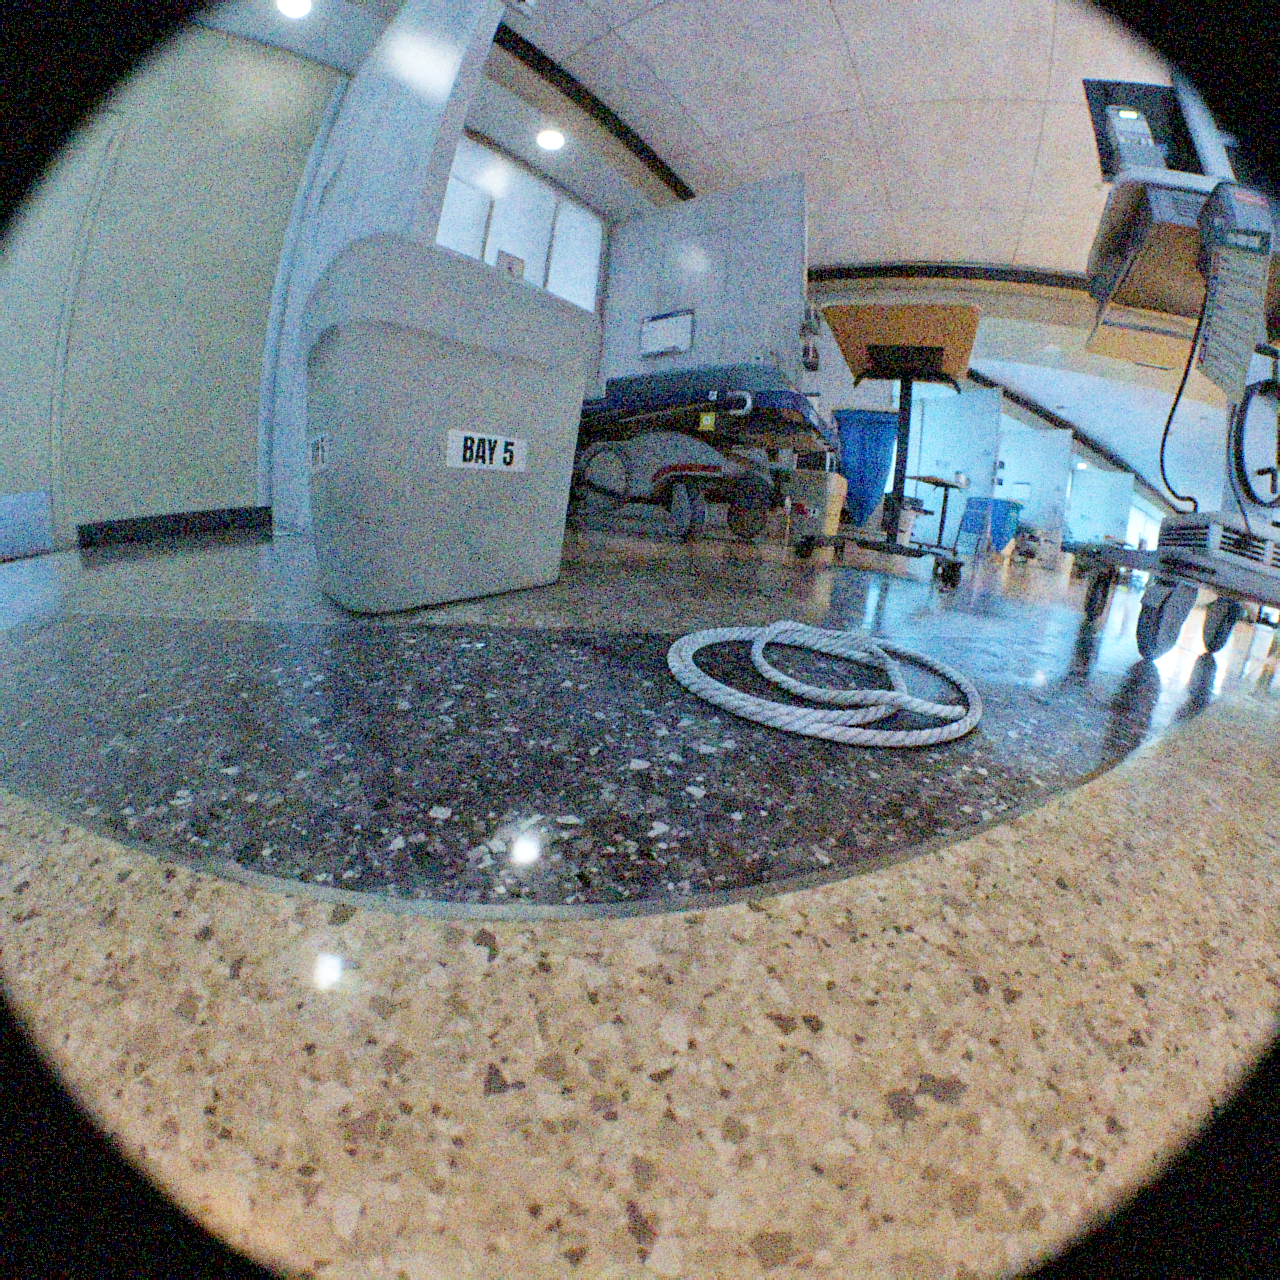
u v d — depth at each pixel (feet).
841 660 1.219
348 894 0.331
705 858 0.467
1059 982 0.229
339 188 2.715
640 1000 0.285
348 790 0.488
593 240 9.180
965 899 0.370
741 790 0.604
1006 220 6.884
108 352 2.382
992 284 9.541
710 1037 0.252
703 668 1.087
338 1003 0.219
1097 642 1.772
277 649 0.900
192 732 0.495
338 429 1.060
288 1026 0.180
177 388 3.475
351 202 2.402
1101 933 0.262
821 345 13.638
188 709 0.552
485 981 0.282
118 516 3.193
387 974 0.262
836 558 4.840
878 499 8.061
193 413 3.811
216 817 0.358
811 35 3.428
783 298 7.532
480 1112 0.170
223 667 0.745
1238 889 0.203
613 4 3.141
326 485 1.190
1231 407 1.009
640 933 0.358
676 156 7.898
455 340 1.186
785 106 5.560
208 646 0.836
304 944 0.259
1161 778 0.514
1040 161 4.330
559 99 5.207
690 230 8.248
